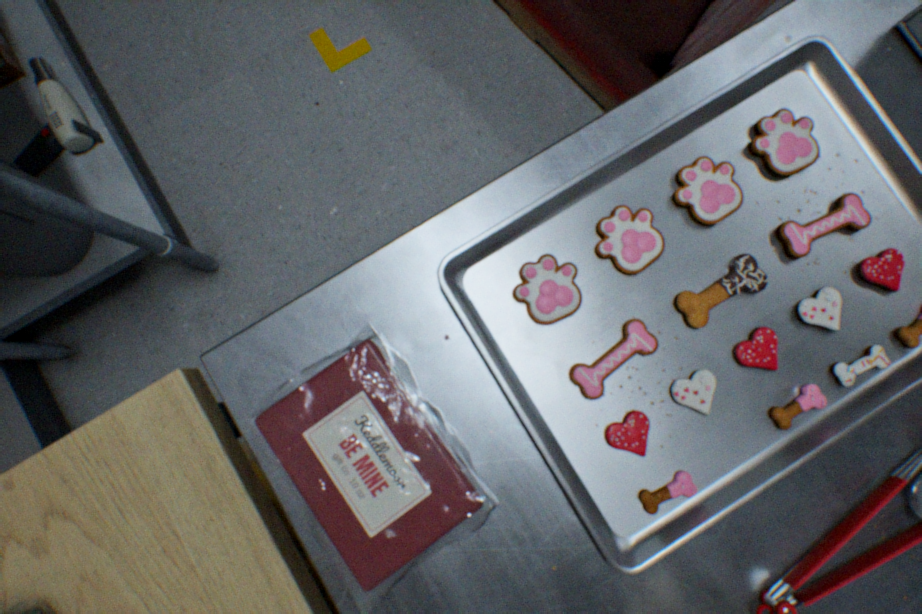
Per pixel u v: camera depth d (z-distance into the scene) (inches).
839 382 18.93
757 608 17.79
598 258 19.64
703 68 20.64
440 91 57.90
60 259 43.26
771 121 19.76
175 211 56.26
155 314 54.99
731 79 20.59
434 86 57.96
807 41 19.73
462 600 18.35
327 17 58.86
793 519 18.69
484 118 57.55
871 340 19.31
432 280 19.64
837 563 18.53
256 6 58.99
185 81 57.95
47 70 46.24
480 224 19.90
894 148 19.52
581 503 17.96
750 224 19.80
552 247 19.68
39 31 48.07
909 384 18.35
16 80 47.52
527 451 18.94
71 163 46.64
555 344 19.27
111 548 18.52
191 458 18.88
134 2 59.01
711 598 18.38
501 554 18.53
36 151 45.08
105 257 45.68
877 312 19.43
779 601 17.44
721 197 19.41
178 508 18.68
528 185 20.08
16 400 49.83
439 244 19.80
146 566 18.45
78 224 35.89
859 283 19.56
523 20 56.81
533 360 19.20
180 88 57.86
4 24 48.14
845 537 17.73
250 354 19.31
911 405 19.16
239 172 56.78
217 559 18.49
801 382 19.13
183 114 57.51
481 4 59.09
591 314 19.40
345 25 58.76
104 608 18.29
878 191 19.96
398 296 19.57
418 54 58.39
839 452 18.96
